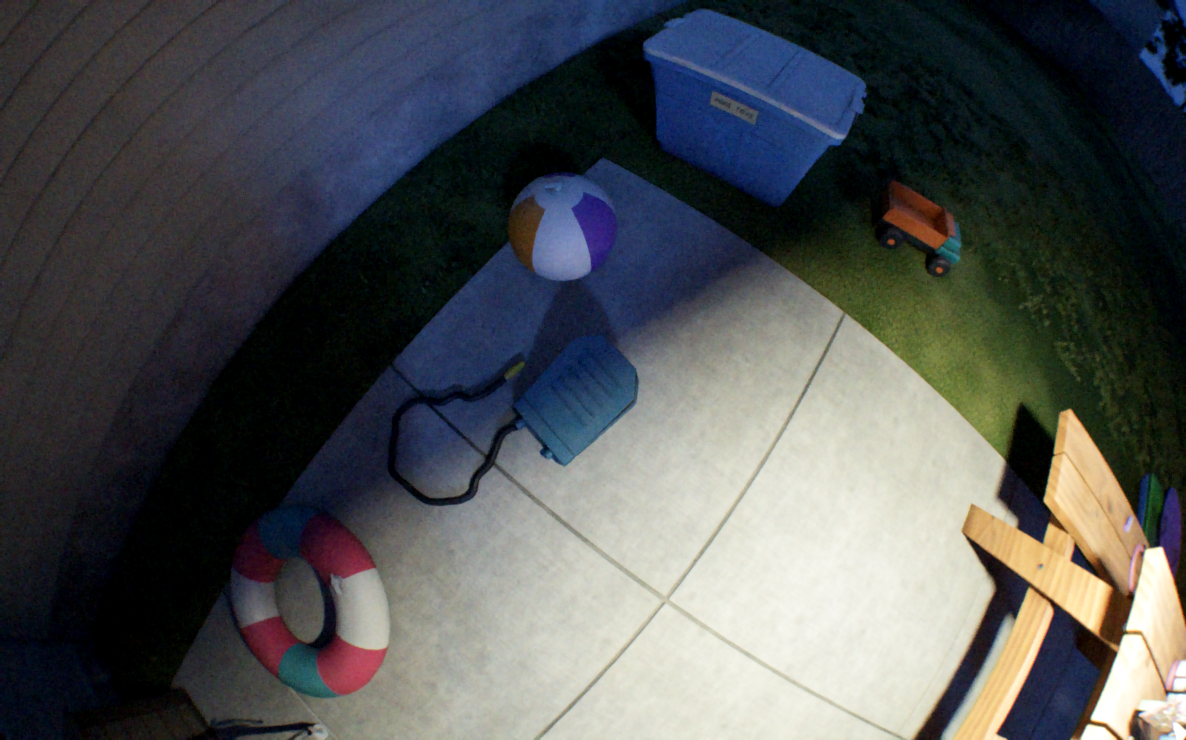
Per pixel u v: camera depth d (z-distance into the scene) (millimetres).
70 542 544
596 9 1413
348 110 945
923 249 1139
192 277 798
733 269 1146
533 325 1090
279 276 1093
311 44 704
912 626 780
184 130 557
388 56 918
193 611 775
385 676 773
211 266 840
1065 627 658
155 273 678
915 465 939
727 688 769
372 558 881
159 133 501
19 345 316
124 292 607
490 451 978
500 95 1403
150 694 604
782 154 1003
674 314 1097
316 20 662
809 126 852
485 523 919
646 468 962
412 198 1265
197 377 962
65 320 450
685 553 892
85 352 538
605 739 729
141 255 616
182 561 831
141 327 699
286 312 1128
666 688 777
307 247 1132
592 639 825
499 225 1212
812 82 897
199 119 576
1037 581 482
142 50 335
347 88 888
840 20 1887
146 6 273
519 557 893
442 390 1031
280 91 725
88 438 602
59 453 494
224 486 930
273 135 793
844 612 817
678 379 1036
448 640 818
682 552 893
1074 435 516
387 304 1127
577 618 843
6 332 266
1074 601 346
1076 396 980
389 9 801
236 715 659
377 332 1096
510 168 1297
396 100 1060
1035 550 540
